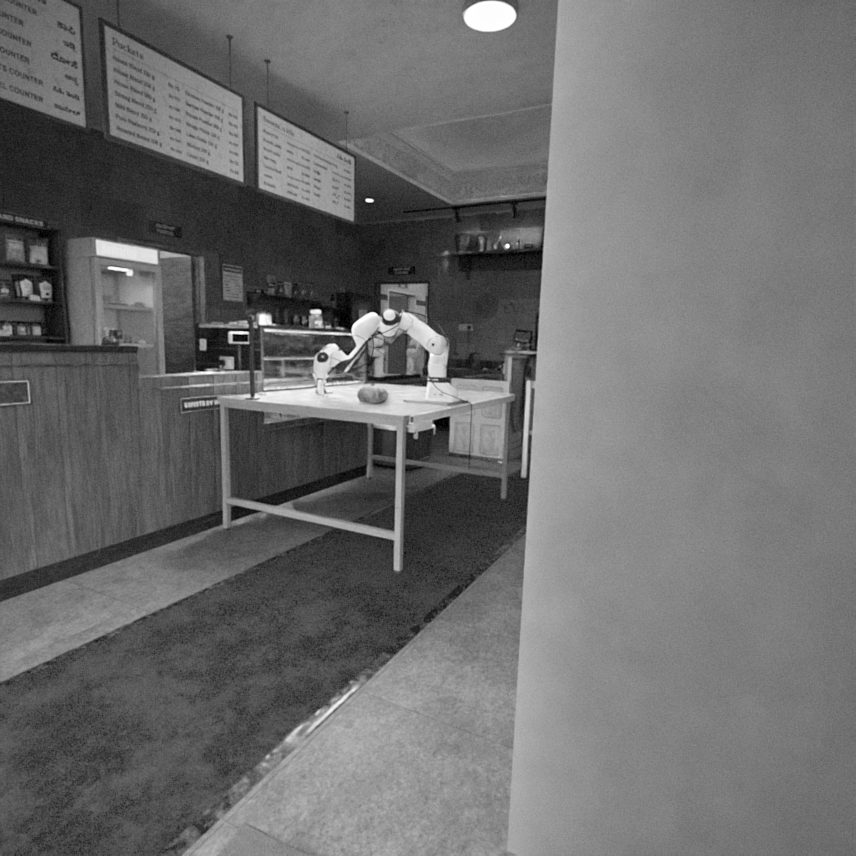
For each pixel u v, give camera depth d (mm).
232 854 1275
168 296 6311
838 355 216
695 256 234
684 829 266
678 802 266
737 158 223
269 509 3258
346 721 1760
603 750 280
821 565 227
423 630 2332
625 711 272
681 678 258
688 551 250
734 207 226
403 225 8160
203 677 1957
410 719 1778
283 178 3849
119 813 1391
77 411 2682
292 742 1654
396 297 10425
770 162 218
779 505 231
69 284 4565
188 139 3159
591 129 247
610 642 272
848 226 209
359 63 3623
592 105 246
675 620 256
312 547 3215
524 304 7461
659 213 239
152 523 3110
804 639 233
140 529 3042
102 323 4489
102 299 4474
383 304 9332
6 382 2393
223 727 1709
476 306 7750
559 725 290
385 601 2573
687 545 250
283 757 1598
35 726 1689
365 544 3288
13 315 4465
